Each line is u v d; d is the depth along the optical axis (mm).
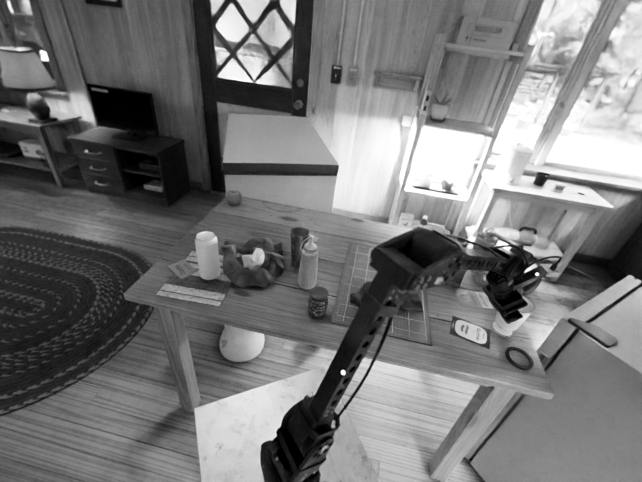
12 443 1249
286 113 2609
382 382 1631
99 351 1603
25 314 1739
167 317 1063
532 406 1044
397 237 501
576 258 2768
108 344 1641
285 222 1405
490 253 710
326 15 2193
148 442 1300
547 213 2621
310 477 605
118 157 2656
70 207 2665
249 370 1610
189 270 1074
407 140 2529
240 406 767
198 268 1092
